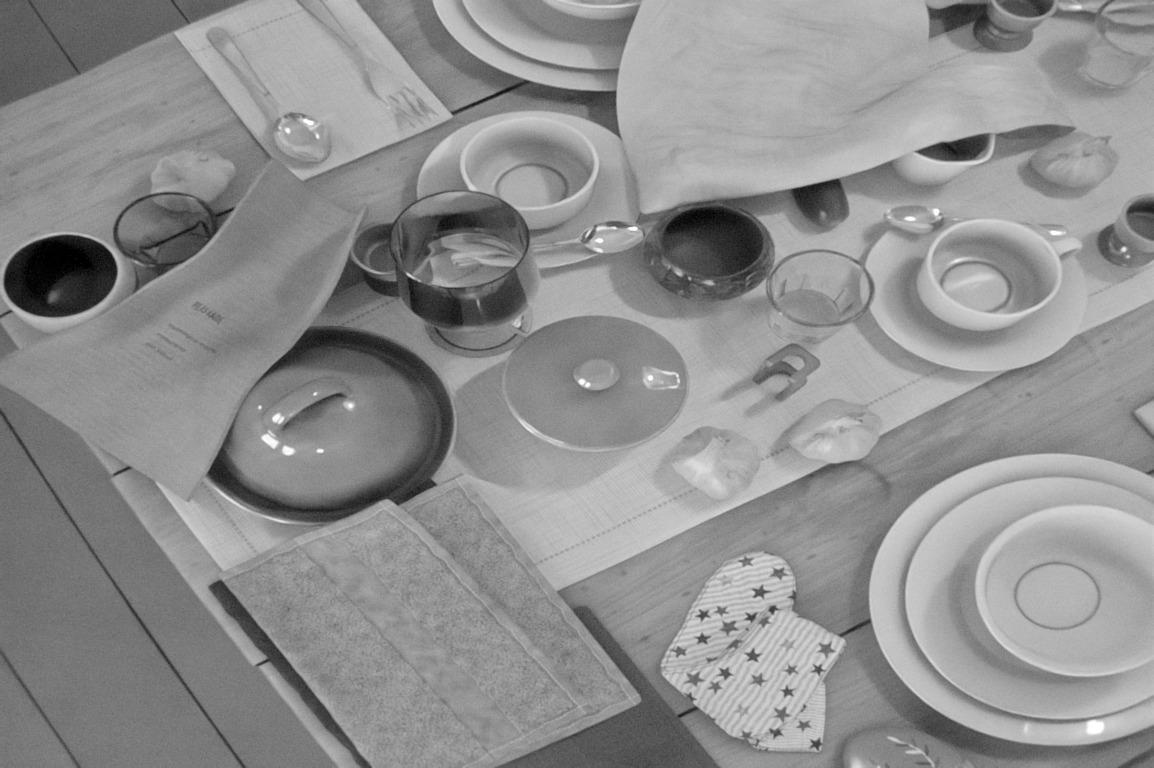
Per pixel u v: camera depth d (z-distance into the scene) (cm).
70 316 101.6
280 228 110.1
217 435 101.4
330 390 97.2
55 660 176.1
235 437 101.2
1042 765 100.7
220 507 105.7
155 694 175.0
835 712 101.9
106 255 108.0
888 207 112.9
